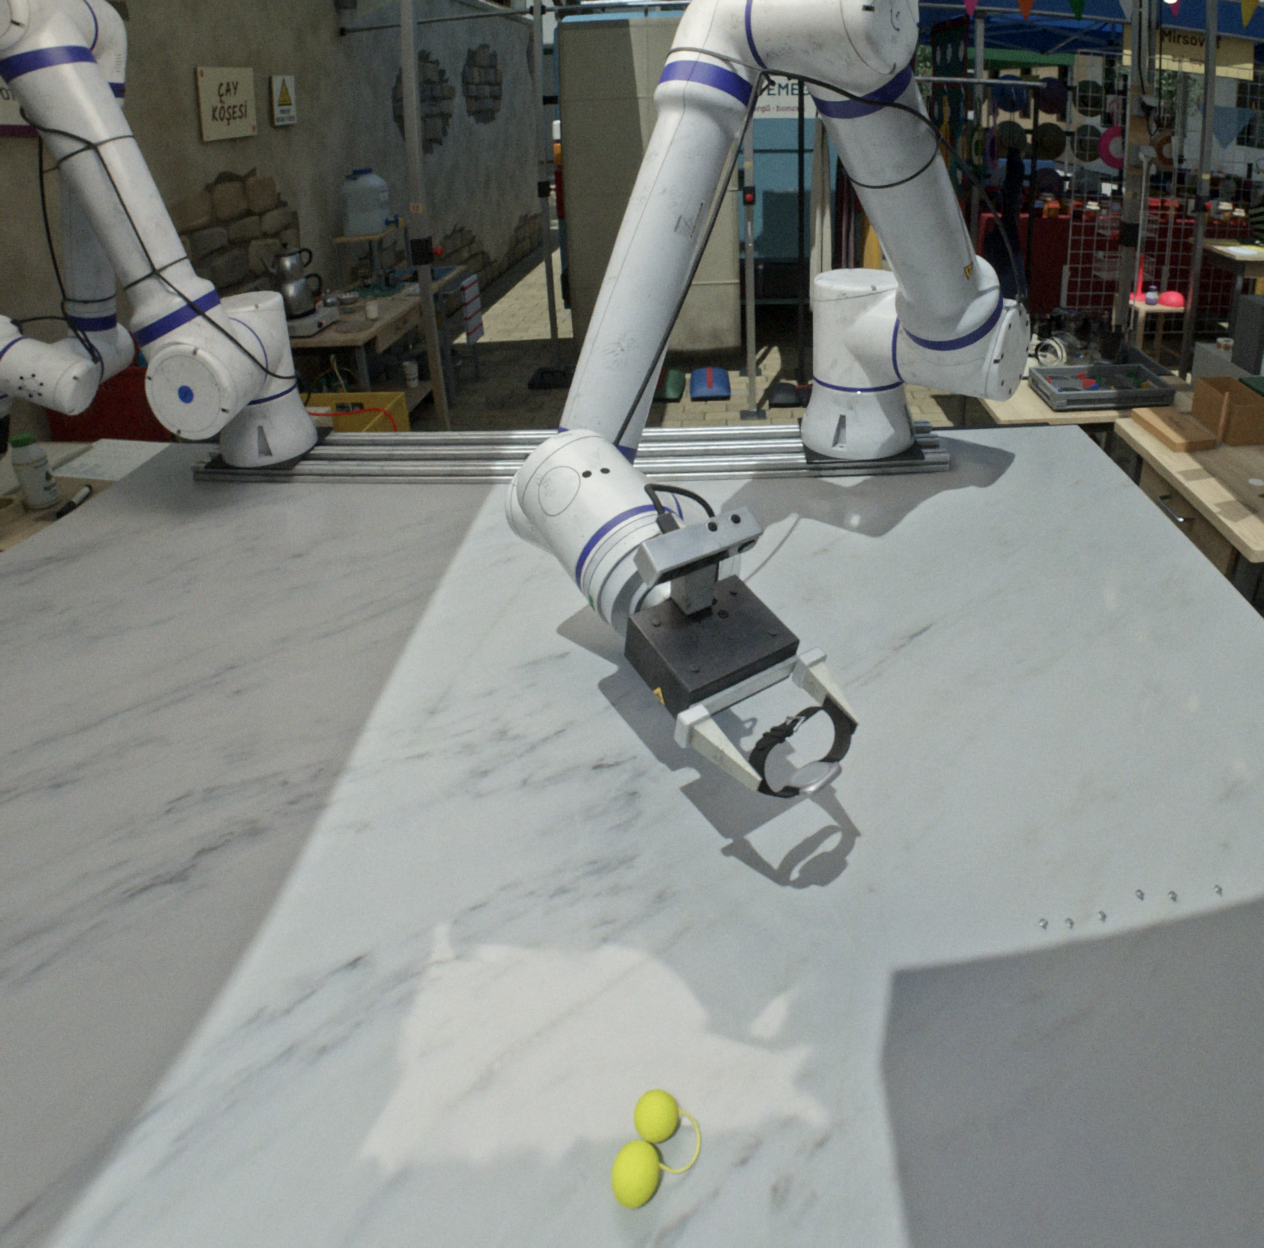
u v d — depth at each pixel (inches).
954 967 21.11
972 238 177.88
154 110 88.56
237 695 30.90
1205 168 142.42
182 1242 14.83
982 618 39.65
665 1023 19.19
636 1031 18.87
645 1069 17.77
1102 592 41.38
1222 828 25.39
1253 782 27.37
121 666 31.55
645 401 33.64
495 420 147.19
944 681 35.10
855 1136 16.23
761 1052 18.42
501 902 22.91
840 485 54.03
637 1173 14.72
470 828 25.92
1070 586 42.09
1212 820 25.85
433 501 50.65
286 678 32.58
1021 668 35.75
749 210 138.64
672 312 34.12
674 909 23.36
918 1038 18.78
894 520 49.48
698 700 21.07
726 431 59.54
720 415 150.74
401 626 37.59
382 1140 15.90
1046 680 34.82
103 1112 16.67
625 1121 16.46
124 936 20.12
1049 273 188.01
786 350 188.95
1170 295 155.84
